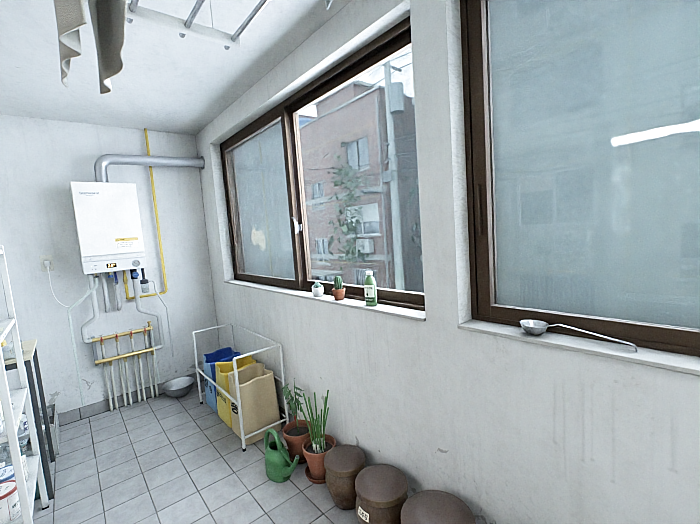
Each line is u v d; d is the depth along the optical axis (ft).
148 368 9.785
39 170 8.285
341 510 5.444
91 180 8.925
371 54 5.209
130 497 6.060
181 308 10.405
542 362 3.437
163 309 10.094
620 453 3.022
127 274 9.497
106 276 9.196
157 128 9.604
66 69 2.508
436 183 4.130
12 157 7.983
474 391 4.077
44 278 8.407
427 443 4.750
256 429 7.353
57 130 8.469
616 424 3.018
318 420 5.976
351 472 5.265
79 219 8.150
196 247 10.621
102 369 9.207
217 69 6.518
